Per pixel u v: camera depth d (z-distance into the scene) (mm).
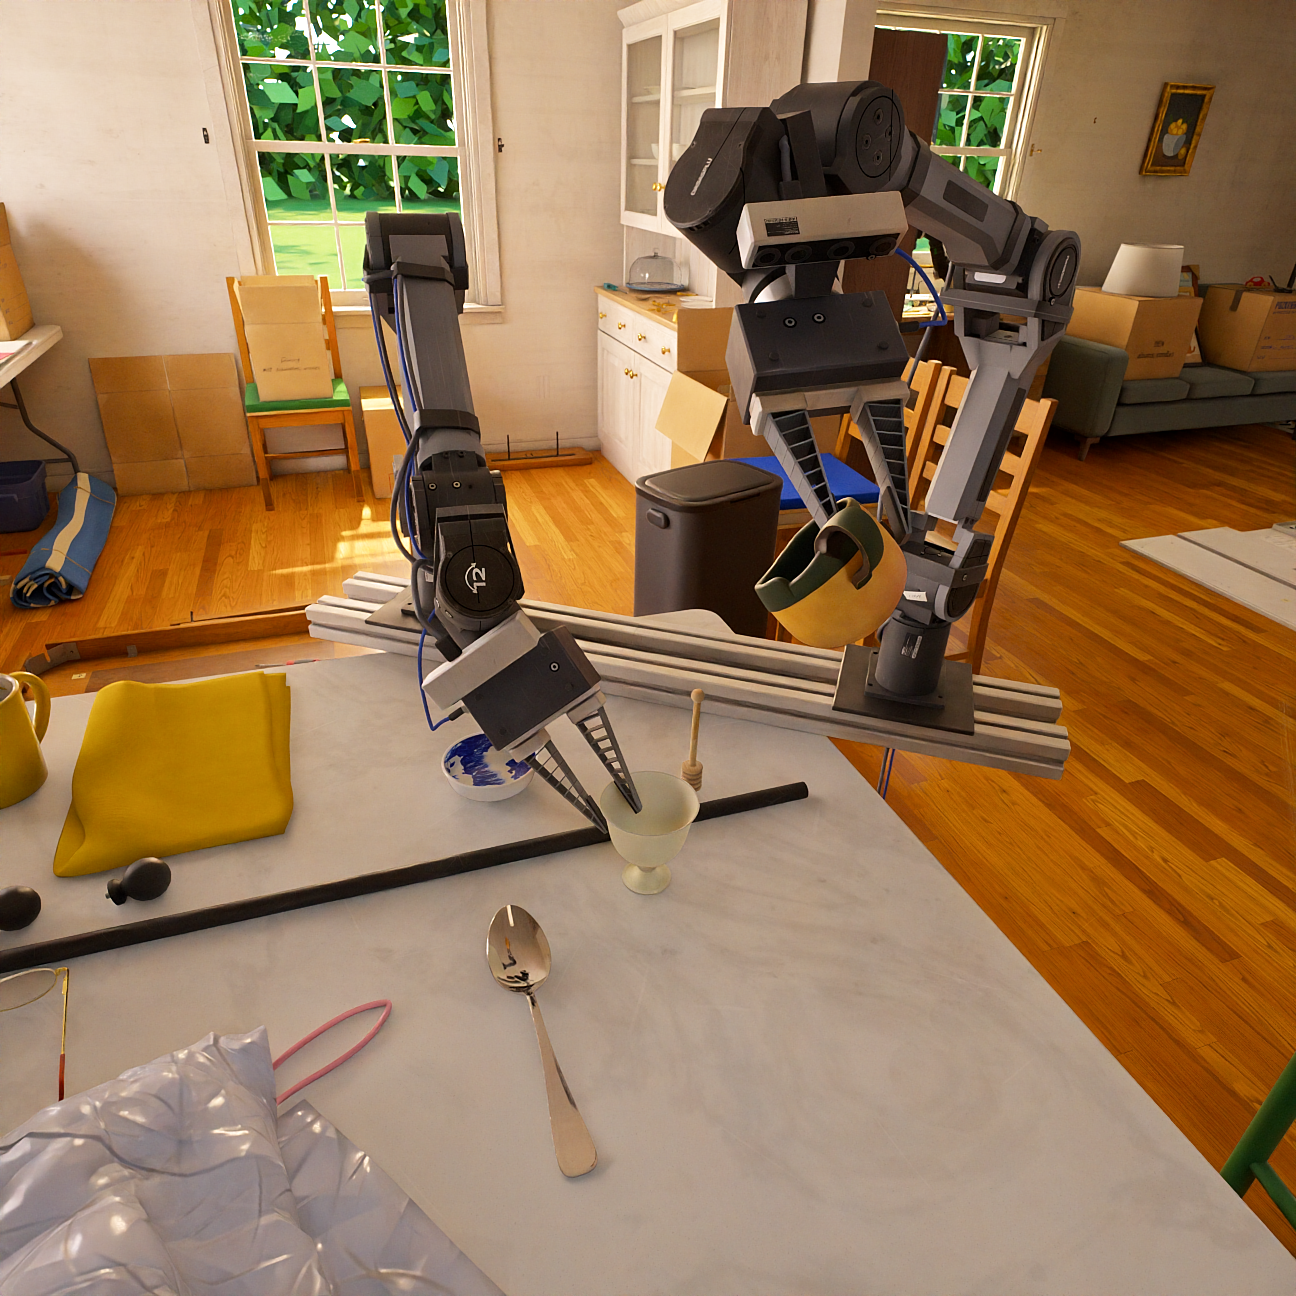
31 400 3838
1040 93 4677
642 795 723
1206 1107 1530
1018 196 4921
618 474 4466
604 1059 579
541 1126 538
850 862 748
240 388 4090
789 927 683
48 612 3007
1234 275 5721
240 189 3710
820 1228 491
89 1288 366
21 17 3252
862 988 634
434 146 3932
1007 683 936
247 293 3470
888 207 479
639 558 2492
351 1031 592
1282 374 5068
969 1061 585
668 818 723
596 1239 483
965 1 4324
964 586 823
